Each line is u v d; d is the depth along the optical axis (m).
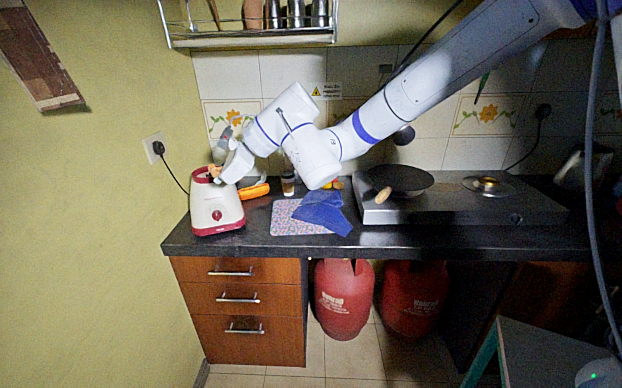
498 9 0.371
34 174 0.512
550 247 0.841
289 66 1.140
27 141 0.499
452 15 1.024
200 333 1.183
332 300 1.242
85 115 0.624
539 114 1.154
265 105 1.227
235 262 0.954
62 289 0.568
